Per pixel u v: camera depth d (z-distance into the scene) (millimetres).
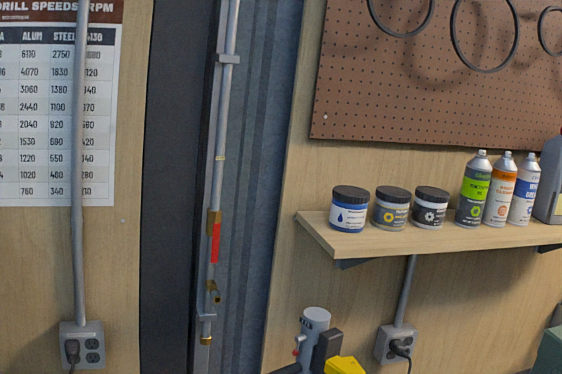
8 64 944
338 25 1124
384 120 1238
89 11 967
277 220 1275
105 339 1210
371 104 1213
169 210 1165
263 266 1388
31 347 1152
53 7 939
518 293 1649
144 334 1245
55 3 938
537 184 1315
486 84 1304
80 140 1023
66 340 1115
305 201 1266
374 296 1435
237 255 1377
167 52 1051
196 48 1068
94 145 1058
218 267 1345
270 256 1385
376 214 1211
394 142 1294
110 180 1094
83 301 1136
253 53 1217
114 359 1236
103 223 1119
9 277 1082
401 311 1453
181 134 1118
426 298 1505
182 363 1308
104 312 1187
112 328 1207
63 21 955
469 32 1237
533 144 1427
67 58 982
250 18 1164
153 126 1092
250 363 1480
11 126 986
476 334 1642
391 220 1193
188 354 1423
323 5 1121
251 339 1453
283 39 1206
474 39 1248
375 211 1214
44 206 1063
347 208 1146
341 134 1213
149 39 1026
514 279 1618
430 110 1272
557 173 1340
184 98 1095
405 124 1261
